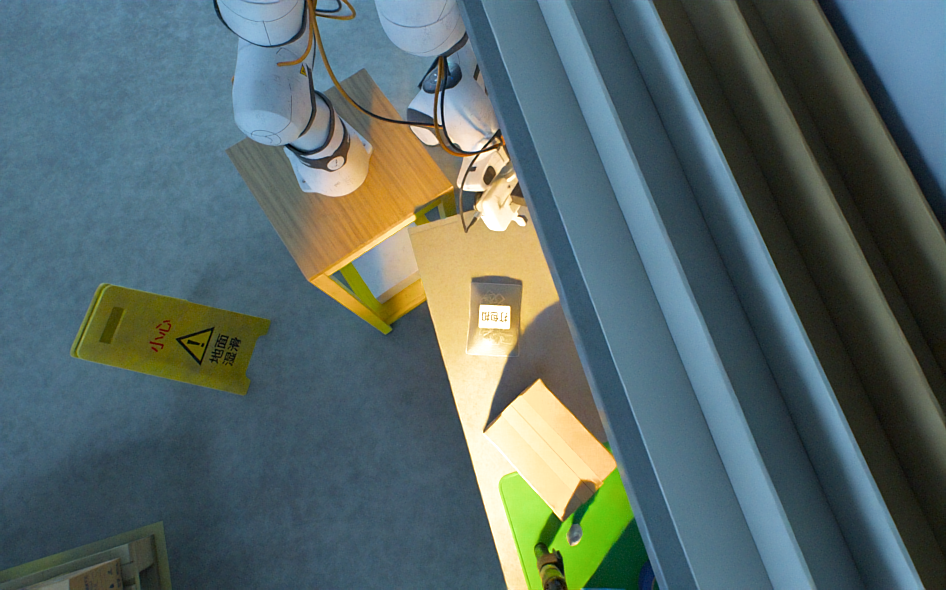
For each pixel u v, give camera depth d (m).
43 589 1.363
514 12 0.407
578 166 0.374
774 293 0.310
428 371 1.826
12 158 2.041
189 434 1.777
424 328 1.865
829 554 0.310
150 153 2.044
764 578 0.307
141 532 1.699
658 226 0.314
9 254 1.942
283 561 1.677
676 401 0.333
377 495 1.725
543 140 0.379
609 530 0.886
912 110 0.329
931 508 0.309
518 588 0.865
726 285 0.352
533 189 0.374
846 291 0.326
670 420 0.330
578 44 0.354
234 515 1.712
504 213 0.888
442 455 1.756
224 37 2.177
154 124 2.076
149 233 1.960
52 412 1.797
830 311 0.345
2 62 2.151
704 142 0.336
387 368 1.830
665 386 0.335
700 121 0.334
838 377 0.336
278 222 1.068
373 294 1.639
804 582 0.268
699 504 0.317
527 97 0.388
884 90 0.344
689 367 0.331
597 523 0.889
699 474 0.322
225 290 1.903
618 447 0.330
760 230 0.361
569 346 0.966
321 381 1.819
